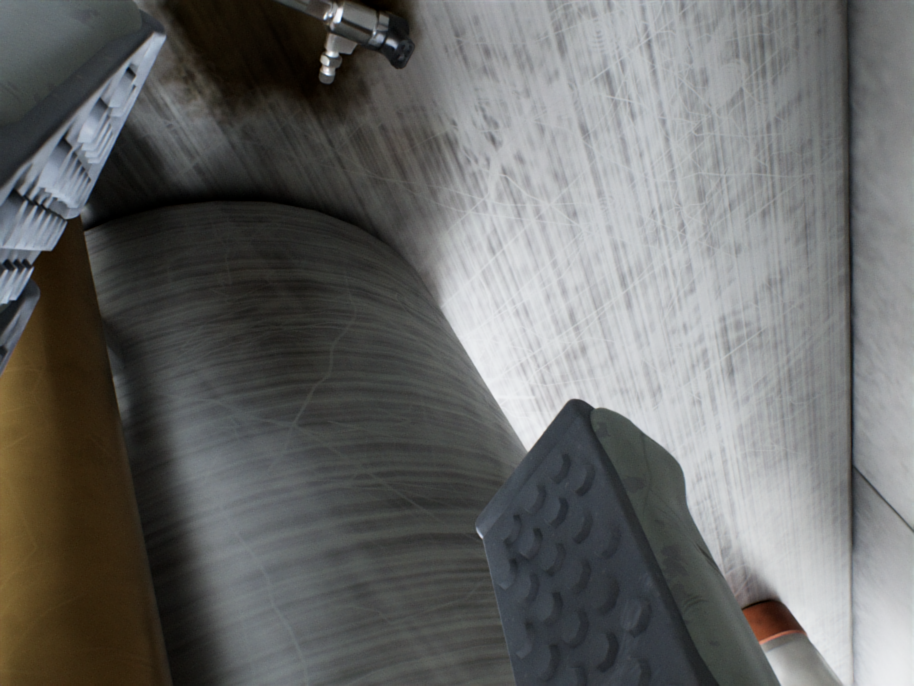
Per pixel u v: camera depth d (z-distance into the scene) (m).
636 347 0.307
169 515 0.147
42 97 0.052
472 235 0.252
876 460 0.396
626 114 0.246
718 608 0.075
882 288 0.318
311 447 0.157
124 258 0.195
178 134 0.203
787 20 0.246
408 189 0.235
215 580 0.138
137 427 0.161
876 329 0.337
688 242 0.285
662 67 0.241
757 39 0.247
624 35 0.230
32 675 0.093
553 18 0.220
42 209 0.054
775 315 0.324
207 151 0.208
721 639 0.071
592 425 0.093
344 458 0.157
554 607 0.083
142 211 0.211
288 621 0.132
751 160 0.273
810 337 0.341
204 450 0.156
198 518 0.146
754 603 0.465
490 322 0.274
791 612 0.474
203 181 0.212
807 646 0.453
